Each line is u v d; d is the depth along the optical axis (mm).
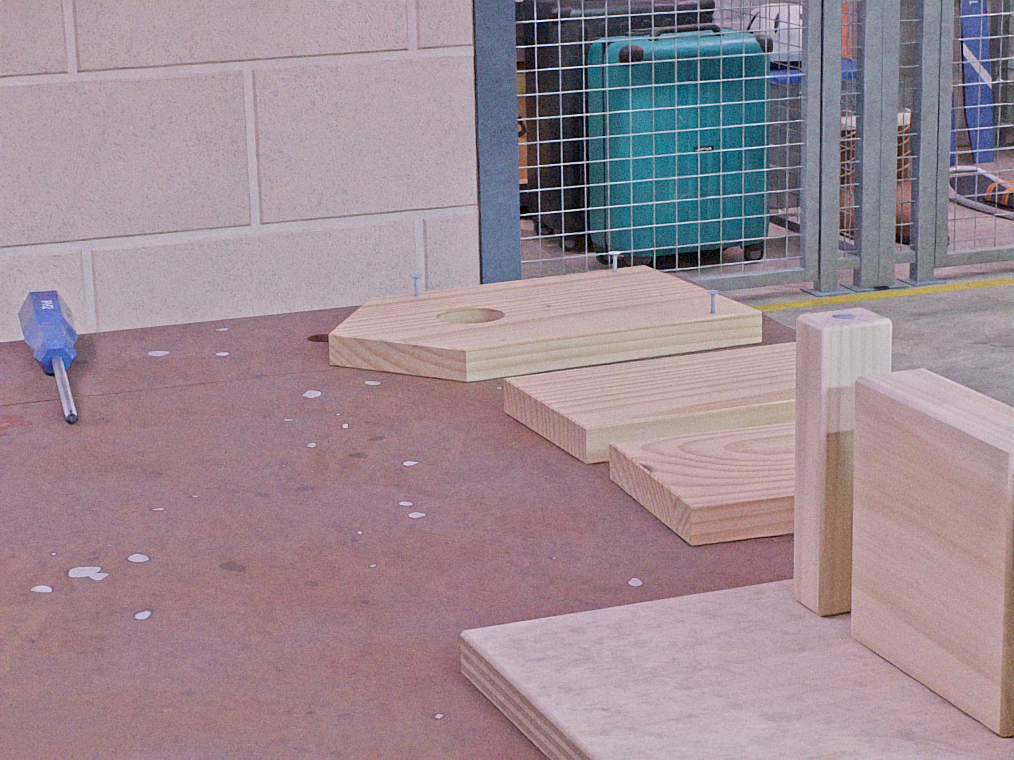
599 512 1064
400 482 1114
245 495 1100
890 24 5024
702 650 854
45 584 990
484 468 1132
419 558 1010
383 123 2910
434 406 1238
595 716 799
